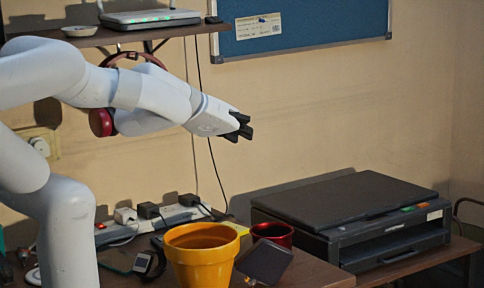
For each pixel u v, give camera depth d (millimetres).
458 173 2551
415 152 2469
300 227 1924
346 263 1862
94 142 1866
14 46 1233
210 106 1547
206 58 1971
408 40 2326
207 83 1992
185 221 1937
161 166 1983
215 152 2061
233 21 1968
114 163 1910
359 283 1880
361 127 2317
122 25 1644
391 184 2132
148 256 1614
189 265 1510
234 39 1983
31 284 1639
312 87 2178
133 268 1619
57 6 1732
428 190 2078
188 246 1621
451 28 2409
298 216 1929
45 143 1741
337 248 1854
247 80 2055
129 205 1963
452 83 2476
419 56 2367
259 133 2121
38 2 1707
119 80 1332
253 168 2142
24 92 1161
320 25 2118
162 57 1904
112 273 1678
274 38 2048
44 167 1298
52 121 1796
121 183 1935
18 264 1736
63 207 1322
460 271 2287
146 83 1358
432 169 2532
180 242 1610
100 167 1892
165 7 1873
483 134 2434
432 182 2549
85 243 1374
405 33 2312
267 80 2089
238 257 1737
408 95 2386
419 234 2013
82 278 1387
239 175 2122
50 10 1726
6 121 1738
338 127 2268
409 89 2381
